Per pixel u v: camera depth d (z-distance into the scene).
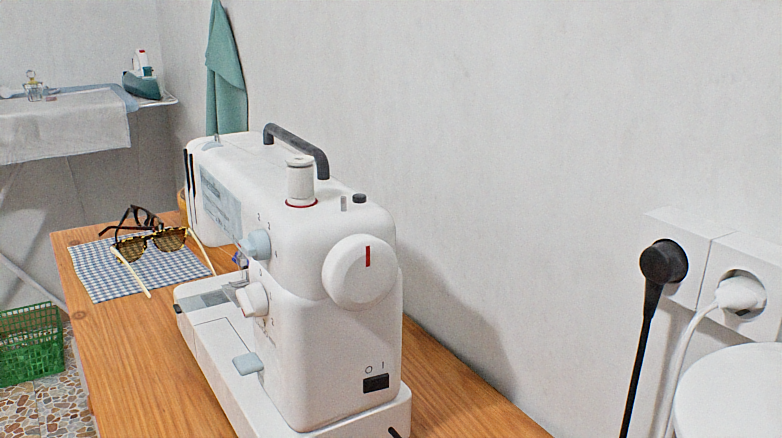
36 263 2.234
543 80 0.664
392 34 0.899
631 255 0.607
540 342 0.747
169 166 2.372
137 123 2.198
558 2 0.625
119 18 2.112
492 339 0.829
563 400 0.730
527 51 0.676
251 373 0.718
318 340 0.588
